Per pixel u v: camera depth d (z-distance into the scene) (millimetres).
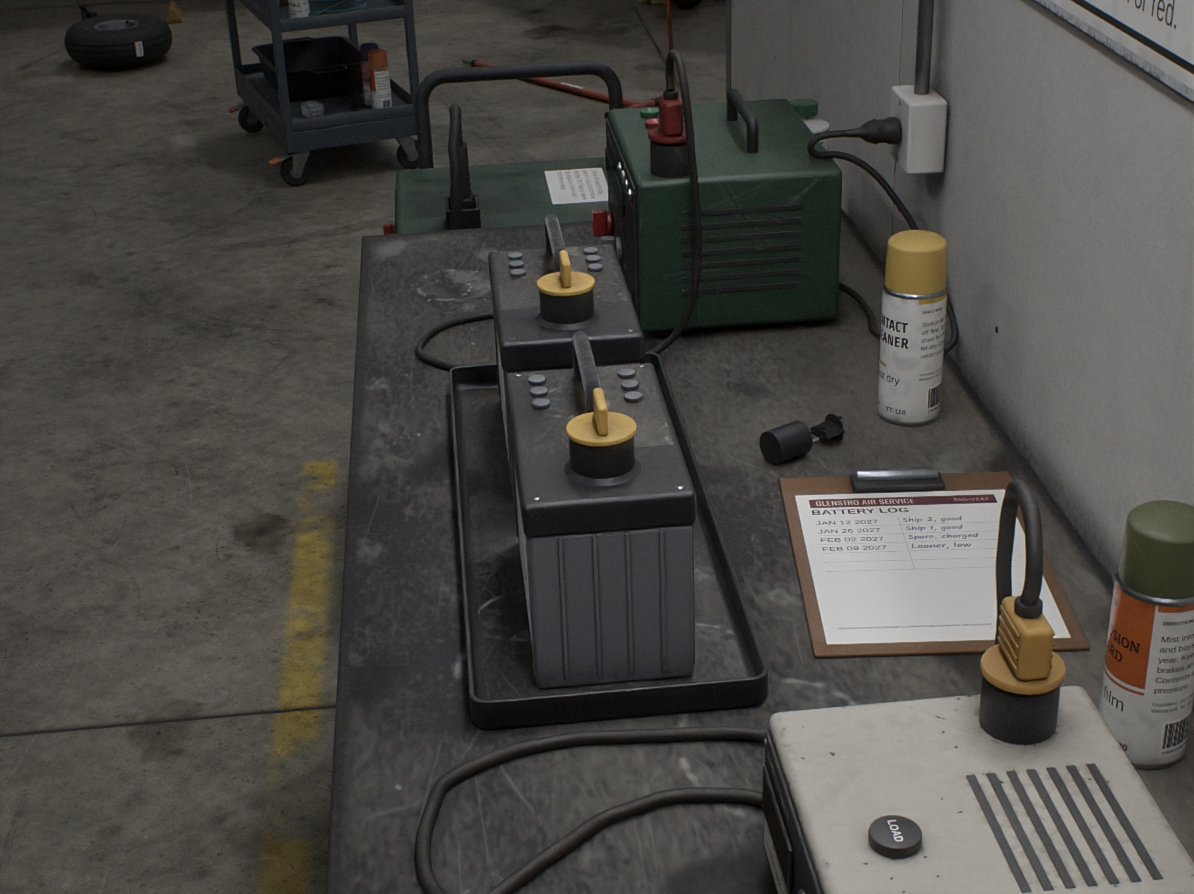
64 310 4713
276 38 5357
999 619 1111
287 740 2904
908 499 1666
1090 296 1563
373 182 5643
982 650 1430
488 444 1806
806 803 1063
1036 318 1712
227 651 3157
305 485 3735
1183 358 1373
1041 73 1644
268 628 3222
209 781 2811
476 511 1676
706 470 1745
